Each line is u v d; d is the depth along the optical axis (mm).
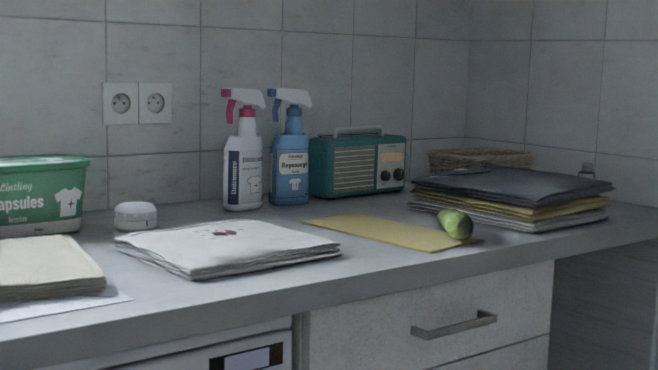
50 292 982
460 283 1310
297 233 1282
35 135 1464
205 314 987
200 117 1670
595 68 1851
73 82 1494
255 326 1092
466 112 2159
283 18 1763
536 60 1975
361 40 1907
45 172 1285
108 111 1534
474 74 2129
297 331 1147
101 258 1185
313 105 1844
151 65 1586
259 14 1724
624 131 1807
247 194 1578
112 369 971
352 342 1179
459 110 2146
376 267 1176
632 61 1779
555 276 1942
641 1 1753
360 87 1924
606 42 1825
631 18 1774
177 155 1647
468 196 1564
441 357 1305
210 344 1063
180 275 1097
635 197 1797
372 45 1930
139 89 1567
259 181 1597
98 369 969
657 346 1782
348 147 1738
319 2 1816
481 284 1343
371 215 1572
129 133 1576
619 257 1806
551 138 1957
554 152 1954
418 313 1258
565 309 1927
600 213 1581
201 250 1151
